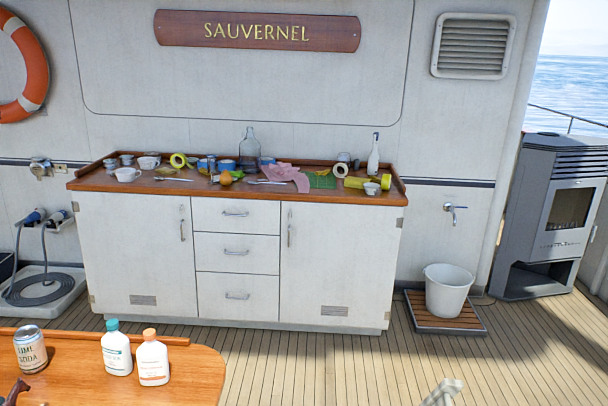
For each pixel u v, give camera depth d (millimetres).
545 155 2472
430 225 2721
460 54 2313
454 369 2233
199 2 2299
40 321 2483
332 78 2412
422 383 2132
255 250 2216
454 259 2802
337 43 2328
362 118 2487
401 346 2391
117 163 2476
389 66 2375
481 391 2095
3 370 1133
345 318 2345
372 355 2313
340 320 2352
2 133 2625
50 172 2694
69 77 2482
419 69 2379
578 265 2934
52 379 1110
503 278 2812
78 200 2157
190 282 2305
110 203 2155
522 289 2955
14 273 2613
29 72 2379
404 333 2501
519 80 2368
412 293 2832
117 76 2462
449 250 2779
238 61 2401
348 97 2446
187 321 2496
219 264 2256
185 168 2429
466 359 2309
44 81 2420
